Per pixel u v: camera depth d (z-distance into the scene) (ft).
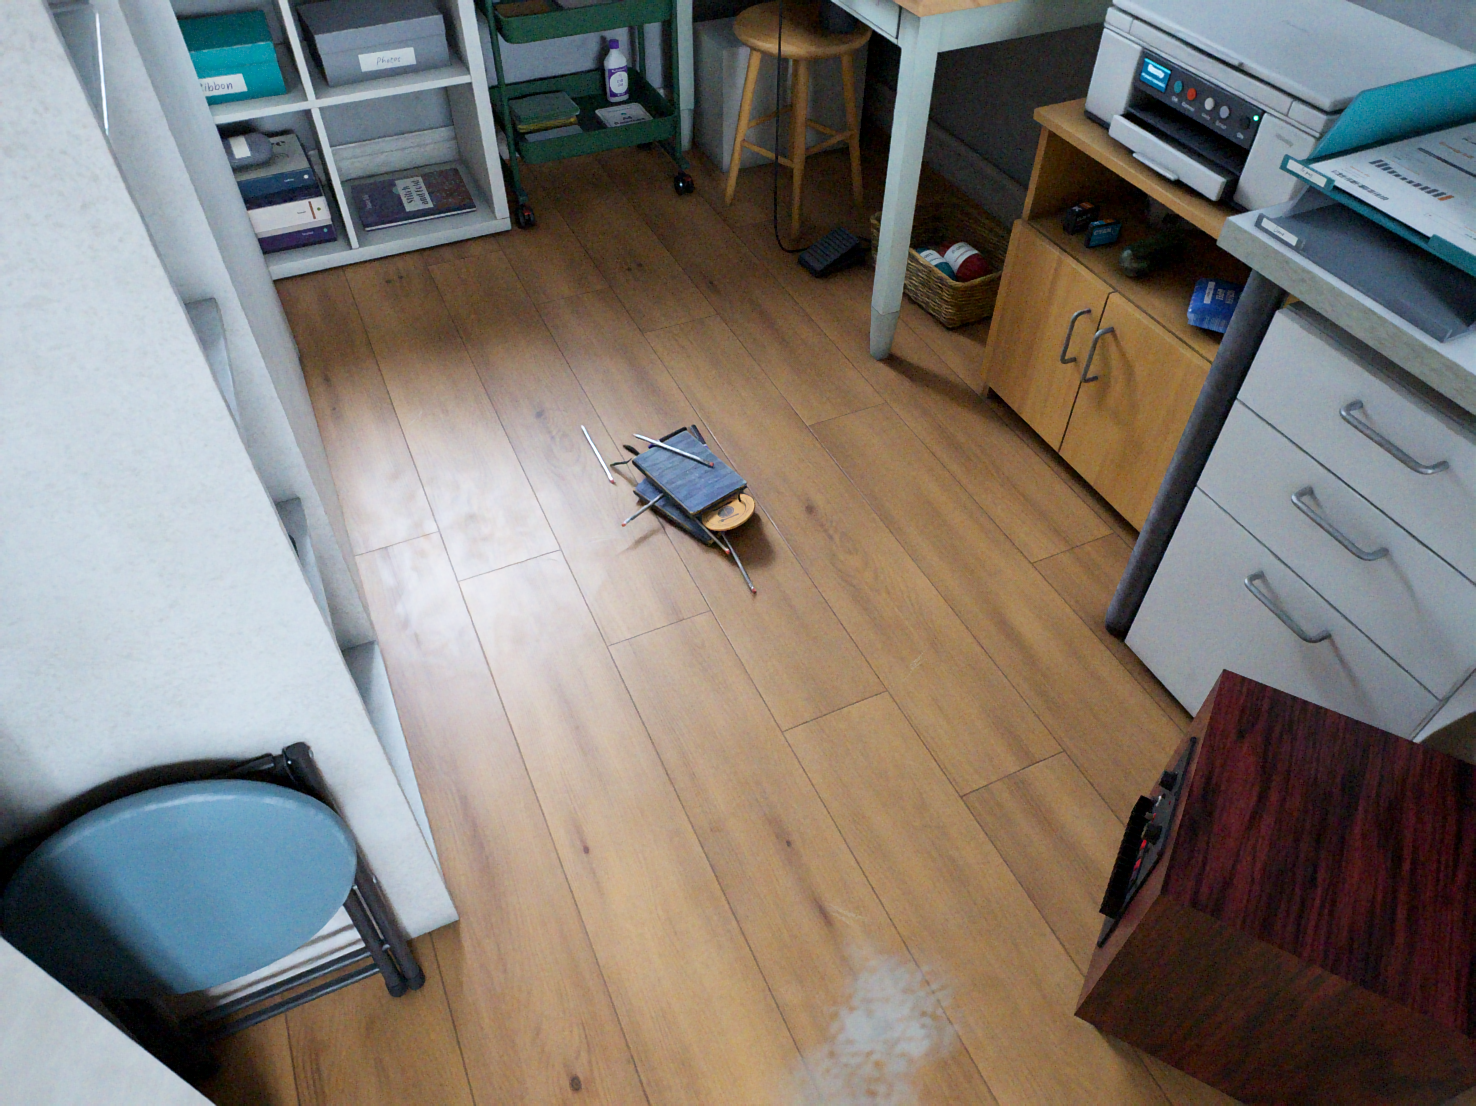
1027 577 5.825
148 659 2.748
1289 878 3.241
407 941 4.344
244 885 3.204
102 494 2.368
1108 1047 4.075
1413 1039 3.047
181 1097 2.891
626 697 5.225
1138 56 5.004
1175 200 4.865
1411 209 3.376
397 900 4.096
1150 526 4.957
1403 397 3.540
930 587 5.765
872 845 4.670
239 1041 4.060
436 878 4.110
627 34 9.017
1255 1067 3.587
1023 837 4.704
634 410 6.837
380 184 8.544
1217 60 4.624
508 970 4.263
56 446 2.245
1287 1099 3.618
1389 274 3.555
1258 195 4.621
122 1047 2.608
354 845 3.394
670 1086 3.961
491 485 6.315
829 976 4.259
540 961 4.291
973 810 4.798
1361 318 3.469
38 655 2.590
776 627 5.553
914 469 6.454
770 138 9.169
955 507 6.218
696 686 5.277
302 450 4.321
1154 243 5.520
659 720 5.130
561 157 8.176
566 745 5.024
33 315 2.045
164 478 2.408
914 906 4.471
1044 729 5.114
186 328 2.193
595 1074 3.989
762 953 4.323
